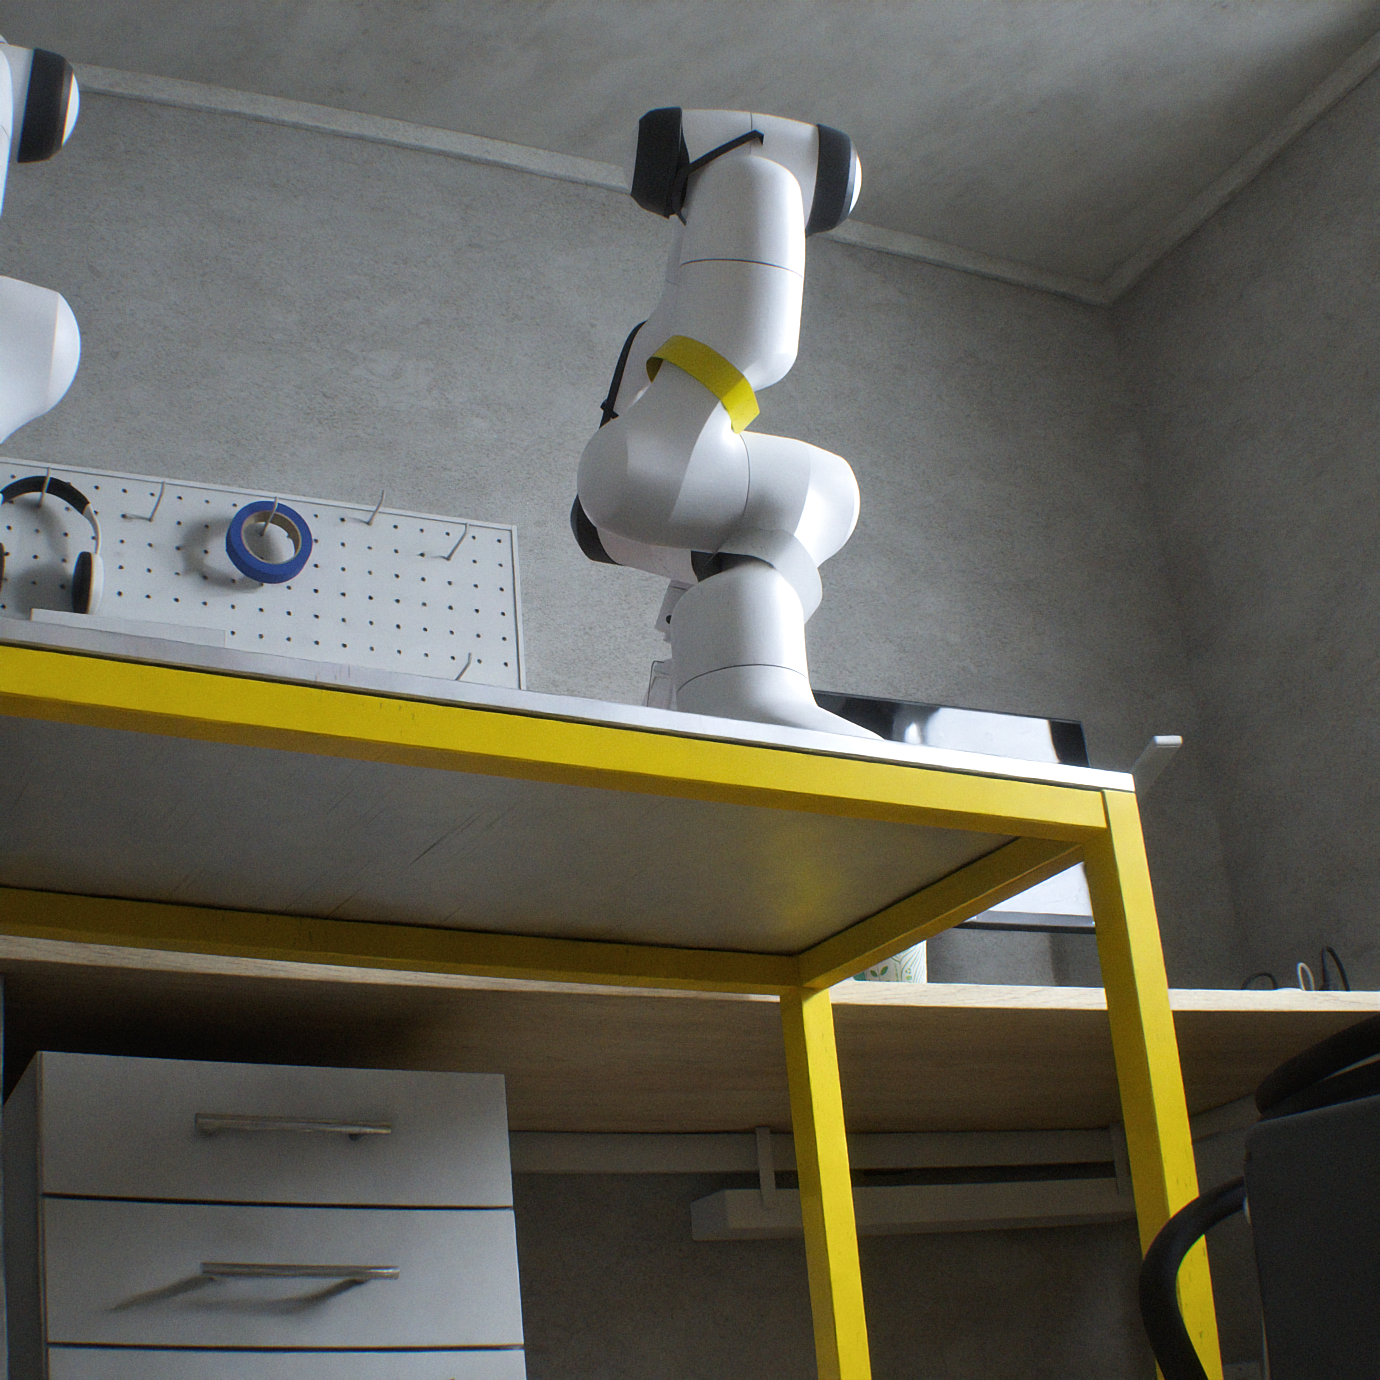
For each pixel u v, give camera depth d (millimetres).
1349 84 2997
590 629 2799
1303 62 3009
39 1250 1518
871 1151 2536
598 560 2050
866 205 3322
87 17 2704
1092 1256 2735
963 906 1609
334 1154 1647
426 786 1352
